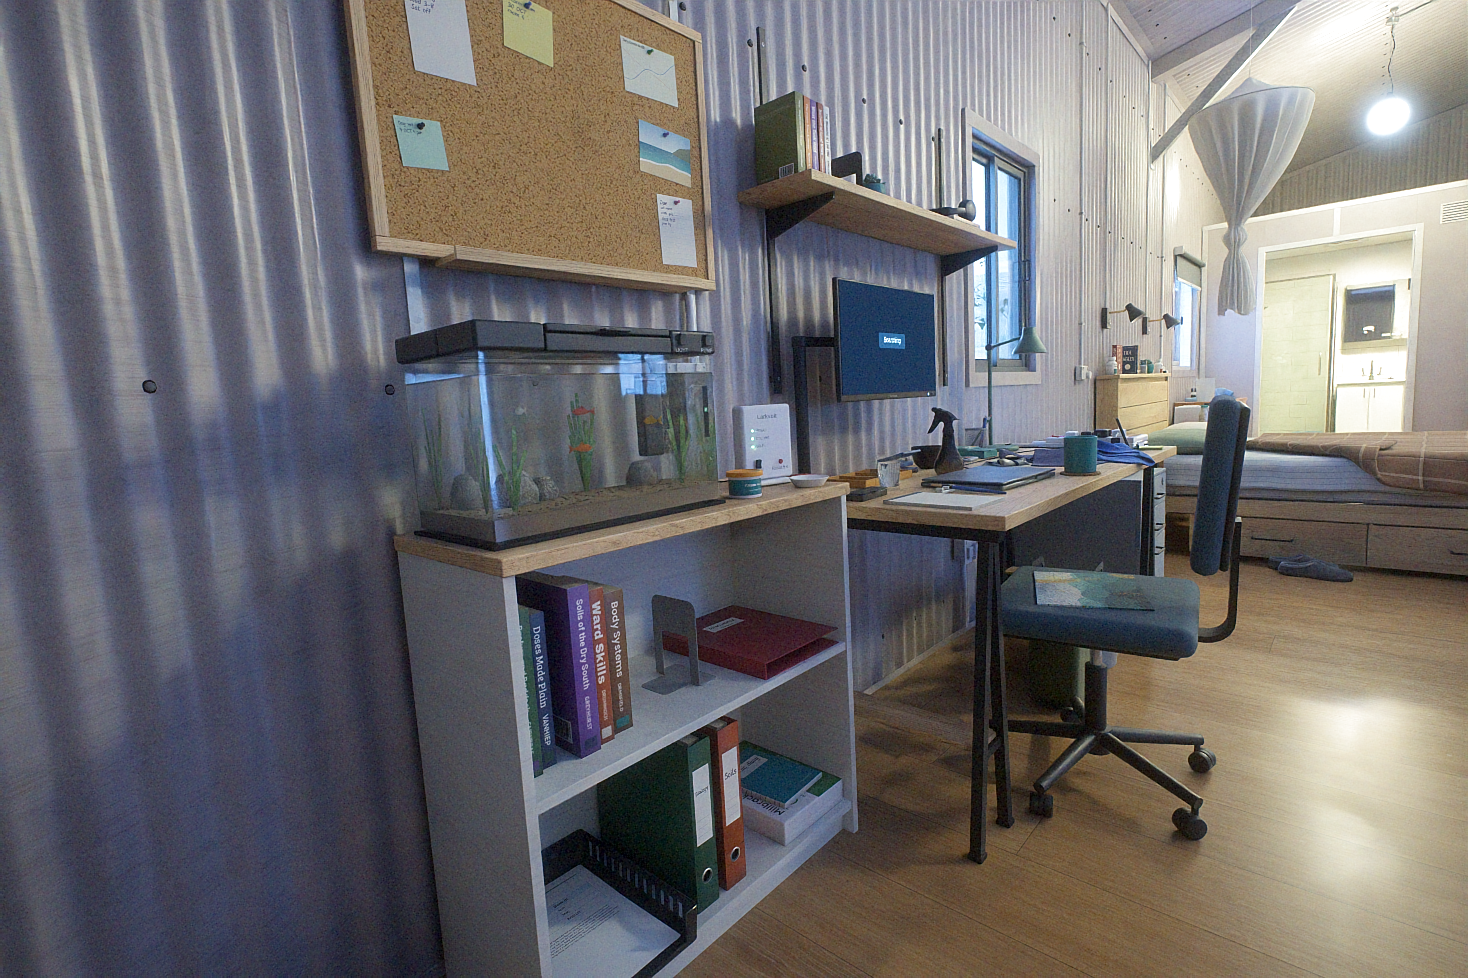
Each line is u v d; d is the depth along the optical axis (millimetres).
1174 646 1395
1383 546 3253
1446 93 6501
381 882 1141
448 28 1143
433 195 1137
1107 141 3962
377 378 1112
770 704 1679
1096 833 1508
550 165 1296
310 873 1065
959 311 2677
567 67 1315
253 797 1003
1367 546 3307
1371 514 3267
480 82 1189
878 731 2018
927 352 2123
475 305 1236
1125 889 1338
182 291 922
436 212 1142
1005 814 1542
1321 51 5105
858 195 1702
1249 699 2091
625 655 1141
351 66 1051
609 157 1394
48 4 818
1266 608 2891
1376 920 1229
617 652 1128
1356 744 1808
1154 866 1396
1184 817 1478
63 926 868
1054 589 1705
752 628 1520
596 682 1087
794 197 1689
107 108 871
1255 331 6142
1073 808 1602
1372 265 7451
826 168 1709
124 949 902
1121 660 2435
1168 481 3801
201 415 943
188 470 935
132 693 908
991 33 2779
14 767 823
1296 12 4495
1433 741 1802
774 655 1352
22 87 816
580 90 1338
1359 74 5640
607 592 1109
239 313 968
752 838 1433
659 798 1261
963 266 2473
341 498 1081
